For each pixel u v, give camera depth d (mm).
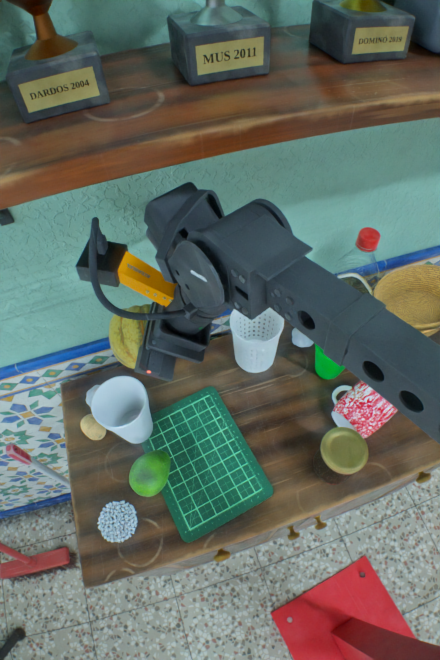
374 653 792
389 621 1181
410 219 721
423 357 203
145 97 282
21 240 499
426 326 692
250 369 761
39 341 676
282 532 1040
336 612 1213
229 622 1226
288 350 794
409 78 289
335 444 574
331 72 297
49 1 228
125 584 1308
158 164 256
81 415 734
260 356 705
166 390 756
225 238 259
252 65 286
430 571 1270
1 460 1025
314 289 241
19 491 1266
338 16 285
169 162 257
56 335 678
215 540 599
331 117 265
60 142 250
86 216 504
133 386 641
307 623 1200
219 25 265
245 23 265
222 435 696
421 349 206
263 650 1170
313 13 316
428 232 774
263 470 659
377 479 638
